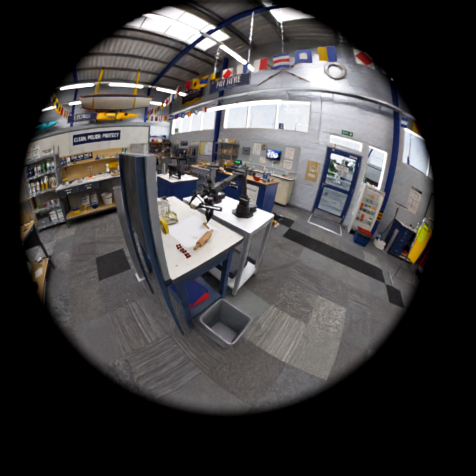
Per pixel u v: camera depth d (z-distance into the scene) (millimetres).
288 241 2473
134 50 2474
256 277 1648
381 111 1578
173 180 2014
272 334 930
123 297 1047
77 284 884
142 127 2895
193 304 1018
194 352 733
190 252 739
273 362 655
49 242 1125
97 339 494
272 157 4390
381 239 2163
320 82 2527
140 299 1102
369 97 1527
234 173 1016
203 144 6663
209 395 369
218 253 763
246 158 5194
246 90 4310
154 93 6627
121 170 710
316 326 931
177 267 622
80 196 2192
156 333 818
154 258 472
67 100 2563
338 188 3242
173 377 472
